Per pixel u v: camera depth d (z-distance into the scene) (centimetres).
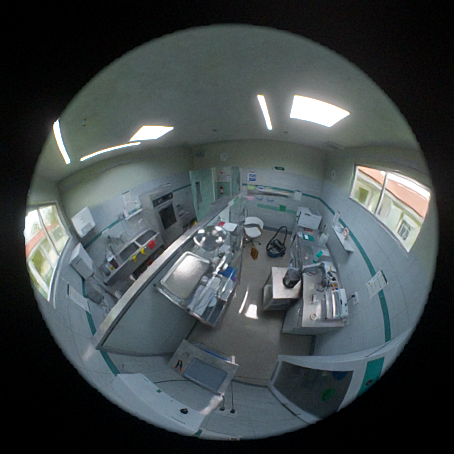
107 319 22.3
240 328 141.7
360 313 38.9
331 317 66.6
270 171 271.9
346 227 111.7
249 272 244.2
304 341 98.7
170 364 44.4
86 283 36.4
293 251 256.7
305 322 78.0
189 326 118.2
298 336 110.8
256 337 125.3
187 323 112.7
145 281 54.8
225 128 150.7
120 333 25.4
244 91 41.0
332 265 136.8
